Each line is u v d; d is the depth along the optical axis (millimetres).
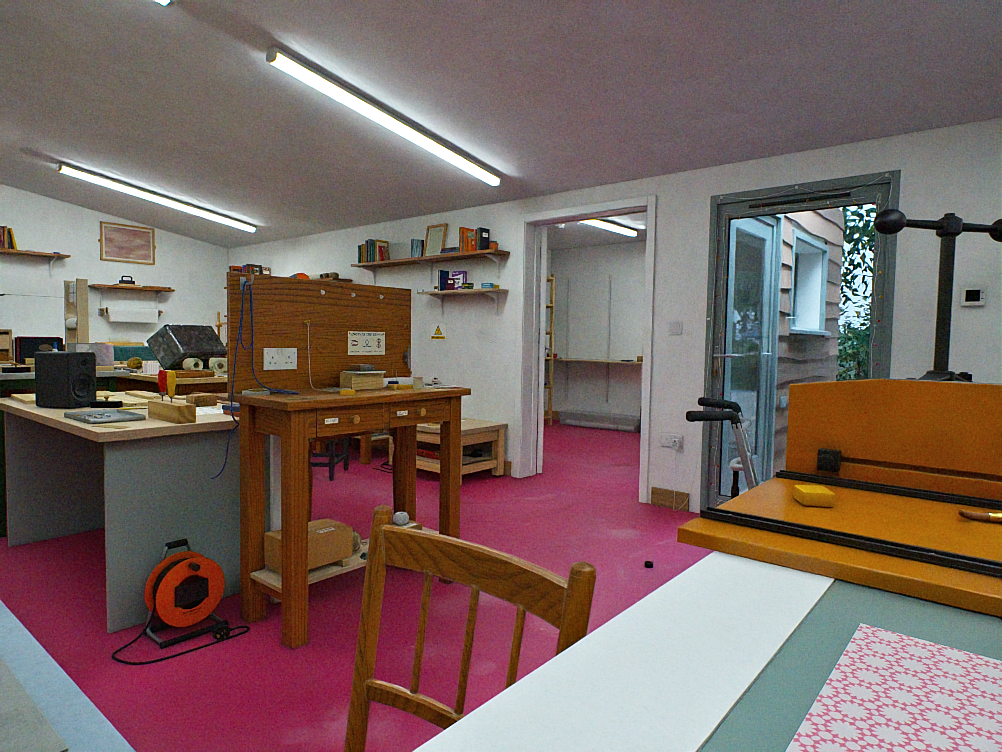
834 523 748
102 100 3955
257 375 2444
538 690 414
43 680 462
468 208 5235
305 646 2220
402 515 2825
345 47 3033
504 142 3891
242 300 2340
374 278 6044
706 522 744
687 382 4048
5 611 575
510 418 5016
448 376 5453
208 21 2948
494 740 362
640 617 526
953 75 2713
